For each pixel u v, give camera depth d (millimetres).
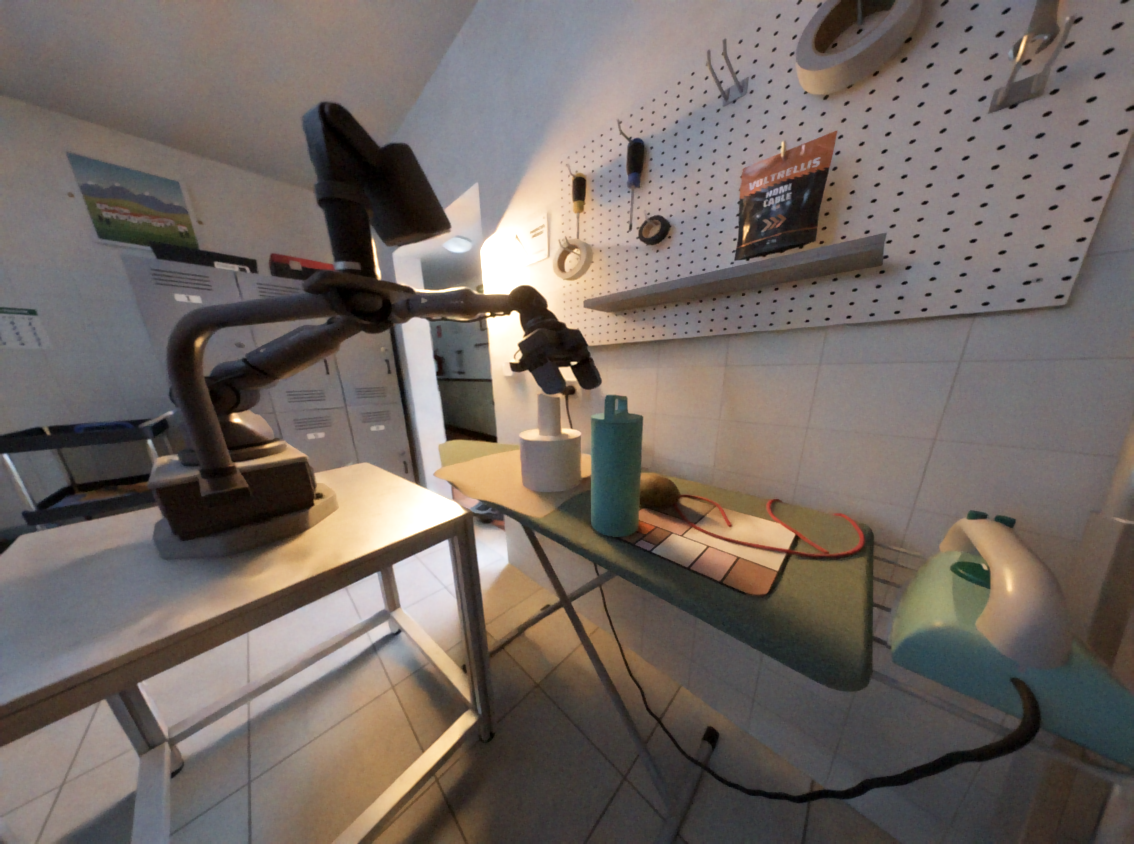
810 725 666
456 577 639
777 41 468
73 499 1257
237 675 946
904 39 380
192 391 347
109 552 483
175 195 1484
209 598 380
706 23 549
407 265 1756
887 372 477
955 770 518
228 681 928
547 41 773
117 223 1388
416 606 1214
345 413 1743
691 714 820
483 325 3580
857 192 444
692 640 834
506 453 909
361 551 476
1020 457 408
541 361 407
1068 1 316
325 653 913
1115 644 300
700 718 810
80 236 1336
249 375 499
